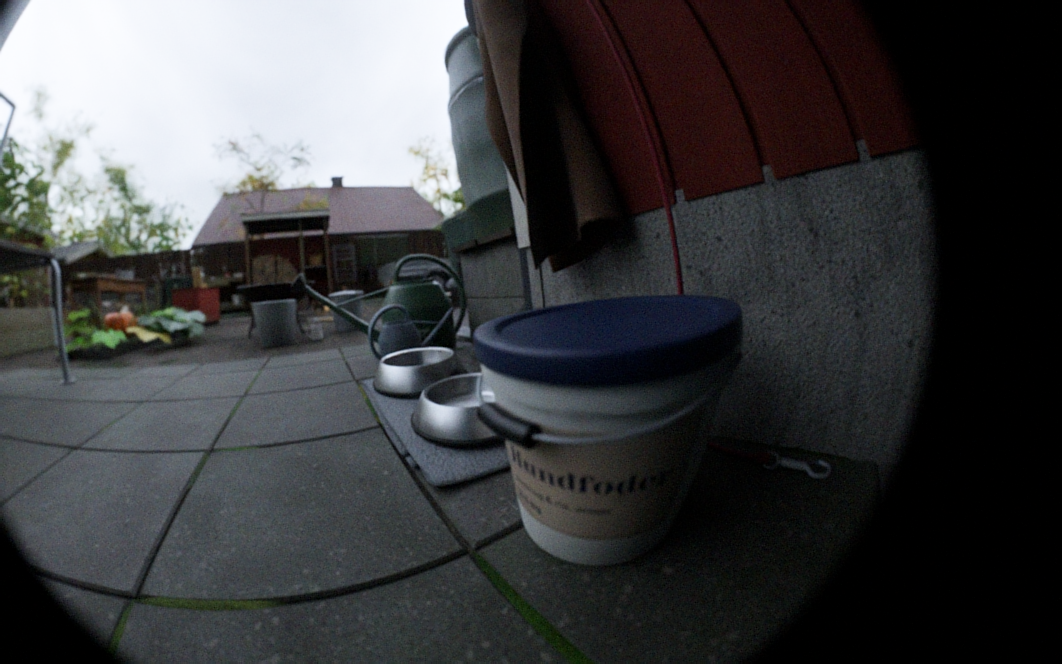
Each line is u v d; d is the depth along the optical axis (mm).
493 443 388
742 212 239
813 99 117
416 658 92
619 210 380
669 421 117
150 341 1671
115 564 87
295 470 362
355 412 598
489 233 989
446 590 160
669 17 249
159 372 895
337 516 266
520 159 434
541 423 173
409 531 242
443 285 6397
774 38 132
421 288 1140
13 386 328
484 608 136
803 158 150
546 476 175
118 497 185
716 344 117
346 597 149
